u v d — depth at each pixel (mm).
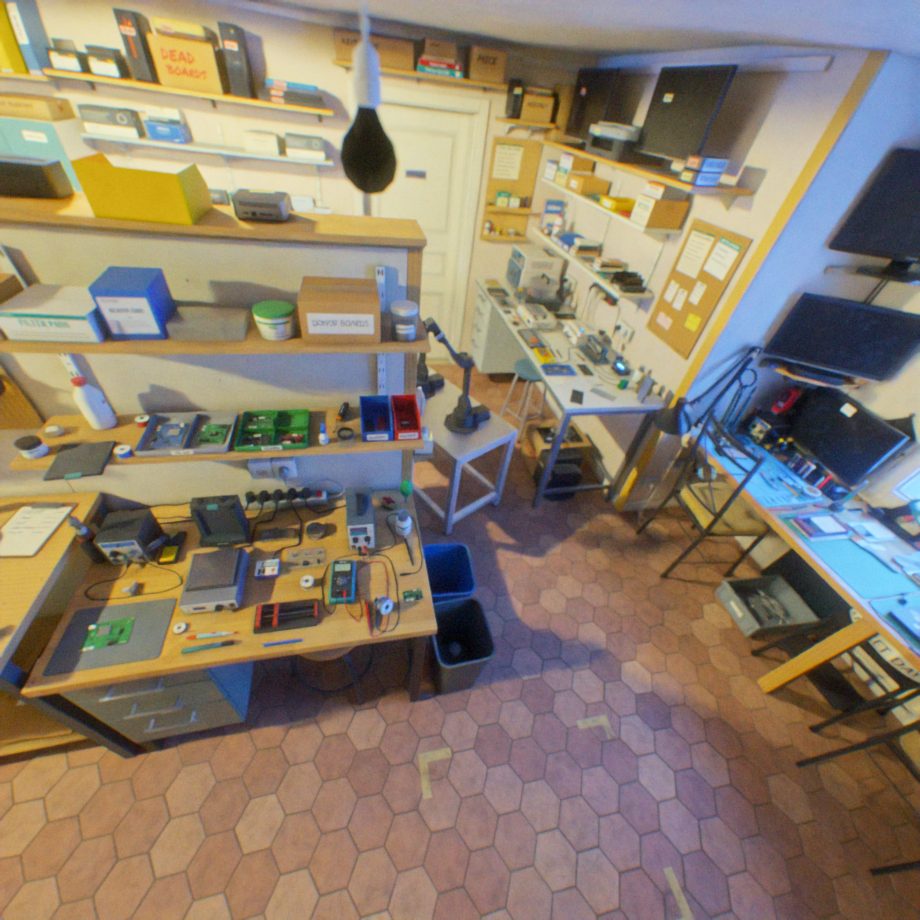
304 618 1339
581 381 2541
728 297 2021
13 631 1146
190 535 1540
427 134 3092
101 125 2510
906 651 1561
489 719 1904
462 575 2200
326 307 1019
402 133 3054
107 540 1339
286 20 2521
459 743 1822
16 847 1478
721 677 2161
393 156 652
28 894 1399
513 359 3875
